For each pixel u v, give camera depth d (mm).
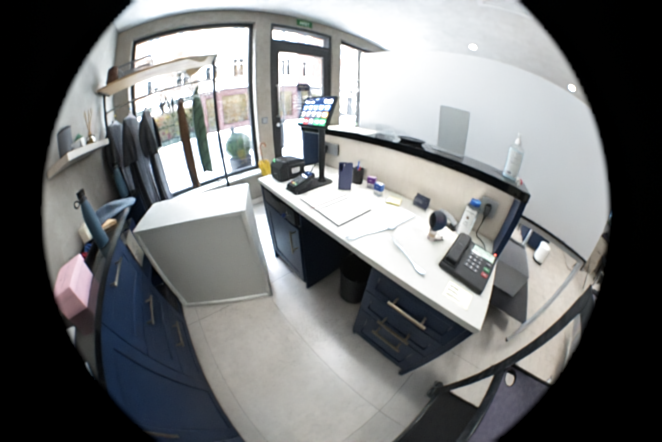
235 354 833
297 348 927
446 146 716
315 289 1331
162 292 874
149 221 740
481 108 584
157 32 618
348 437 425
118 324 231
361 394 664
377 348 818
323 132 979
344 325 1074
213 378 651
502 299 823
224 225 874
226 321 1027
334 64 2211
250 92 1782
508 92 427
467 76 558
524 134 448
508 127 508
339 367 823
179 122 958
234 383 662
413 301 526
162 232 747
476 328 333
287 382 727
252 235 964
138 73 560
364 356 878
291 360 854
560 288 347
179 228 781
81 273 162
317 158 1453
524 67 900
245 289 1166
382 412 546
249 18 1166
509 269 832
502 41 736
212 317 1030
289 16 1410
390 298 619
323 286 1356
